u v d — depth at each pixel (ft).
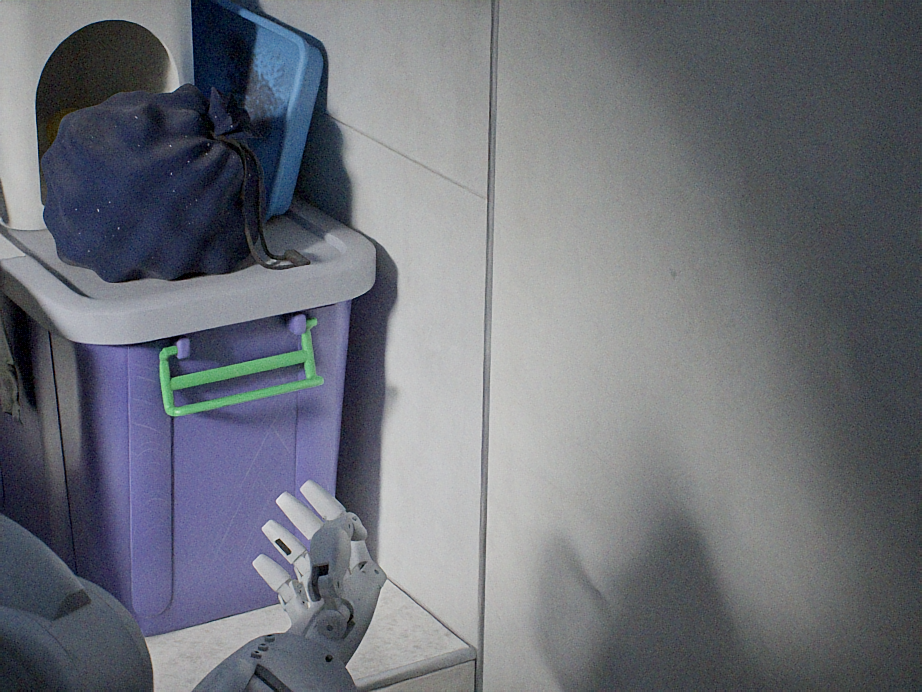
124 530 5.722
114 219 5.497
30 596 3.076
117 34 6.413
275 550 5.968
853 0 4.178
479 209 5.438
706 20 4.559
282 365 5.713
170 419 5.634
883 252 4.238
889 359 4.279
